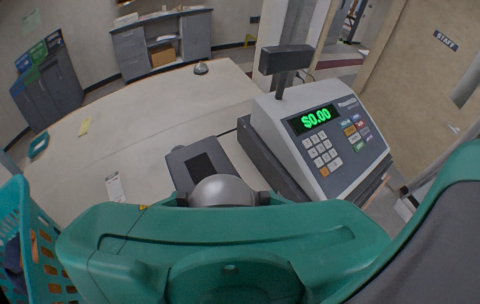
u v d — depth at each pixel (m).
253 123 0.501
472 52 0.682
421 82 1.126
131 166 0.446
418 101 1.213
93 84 1.662
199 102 0.690
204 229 0.084
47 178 0.261
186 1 1.910
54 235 0.139
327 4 0.584
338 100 0.533
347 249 0.077
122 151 0.465
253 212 0.110
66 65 1.000
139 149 0.491
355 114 0.534
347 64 3.809
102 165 0.407
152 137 0.534
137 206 0.088
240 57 2.907
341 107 0.525
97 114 0.518
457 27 0.687
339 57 3.998
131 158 0.462
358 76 1.618
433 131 1.196
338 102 0.529
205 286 0.050
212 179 0.145
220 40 2.848
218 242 0.077
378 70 1.379
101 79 1.740
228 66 0.915
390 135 1.556
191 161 0.383
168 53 2.121
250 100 0.762
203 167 0.381
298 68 0.403
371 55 1.397
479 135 0.848
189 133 0.583
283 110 0.435
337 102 0.527
